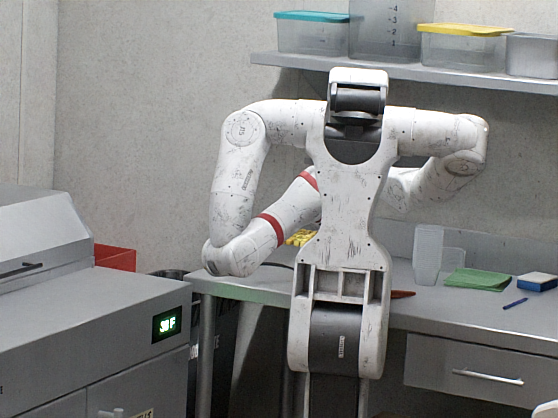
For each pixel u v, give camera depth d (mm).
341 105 3320
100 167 4727
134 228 4702
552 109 4072
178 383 3904
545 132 4089
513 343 3570
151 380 3780
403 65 3985
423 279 4050
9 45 4523
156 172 4640
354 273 3362
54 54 4731
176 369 3885
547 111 4079
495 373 3604
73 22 4699
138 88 4628
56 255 3868
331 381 3371
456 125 3282
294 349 3318
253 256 3305
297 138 3328
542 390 3559
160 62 4582
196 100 4545
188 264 4634
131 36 4614
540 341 3541
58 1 4712
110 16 4637
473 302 3833
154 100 4609
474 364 3625
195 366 4310
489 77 3824
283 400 4461
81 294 3717
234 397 4626
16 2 4526
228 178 3288
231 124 3332
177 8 4532
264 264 3874
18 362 3268
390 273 3364
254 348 4572
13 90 4569
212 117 4529
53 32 4711
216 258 3288
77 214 4008
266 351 4556
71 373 3456
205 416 4014
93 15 4664
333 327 3306
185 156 4588
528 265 4135
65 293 3717
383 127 3287
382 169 3294
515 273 4154
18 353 3263
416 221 4287
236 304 4465
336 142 3314
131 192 4689
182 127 4579
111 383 3615
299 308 3315
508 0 4085
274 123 3328
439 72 3880
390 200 3606
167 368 3843
